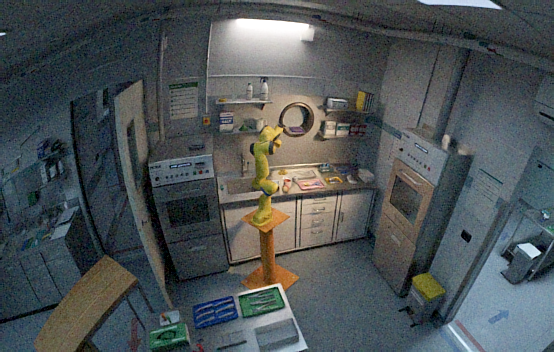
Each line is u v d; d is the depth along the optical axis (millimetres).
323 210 3175
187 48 1662
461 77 2038
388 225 3045
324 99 2843
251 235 2795
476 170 2278
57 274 1312
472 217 2420
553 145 1678
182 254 2301
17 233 819
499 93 1914
